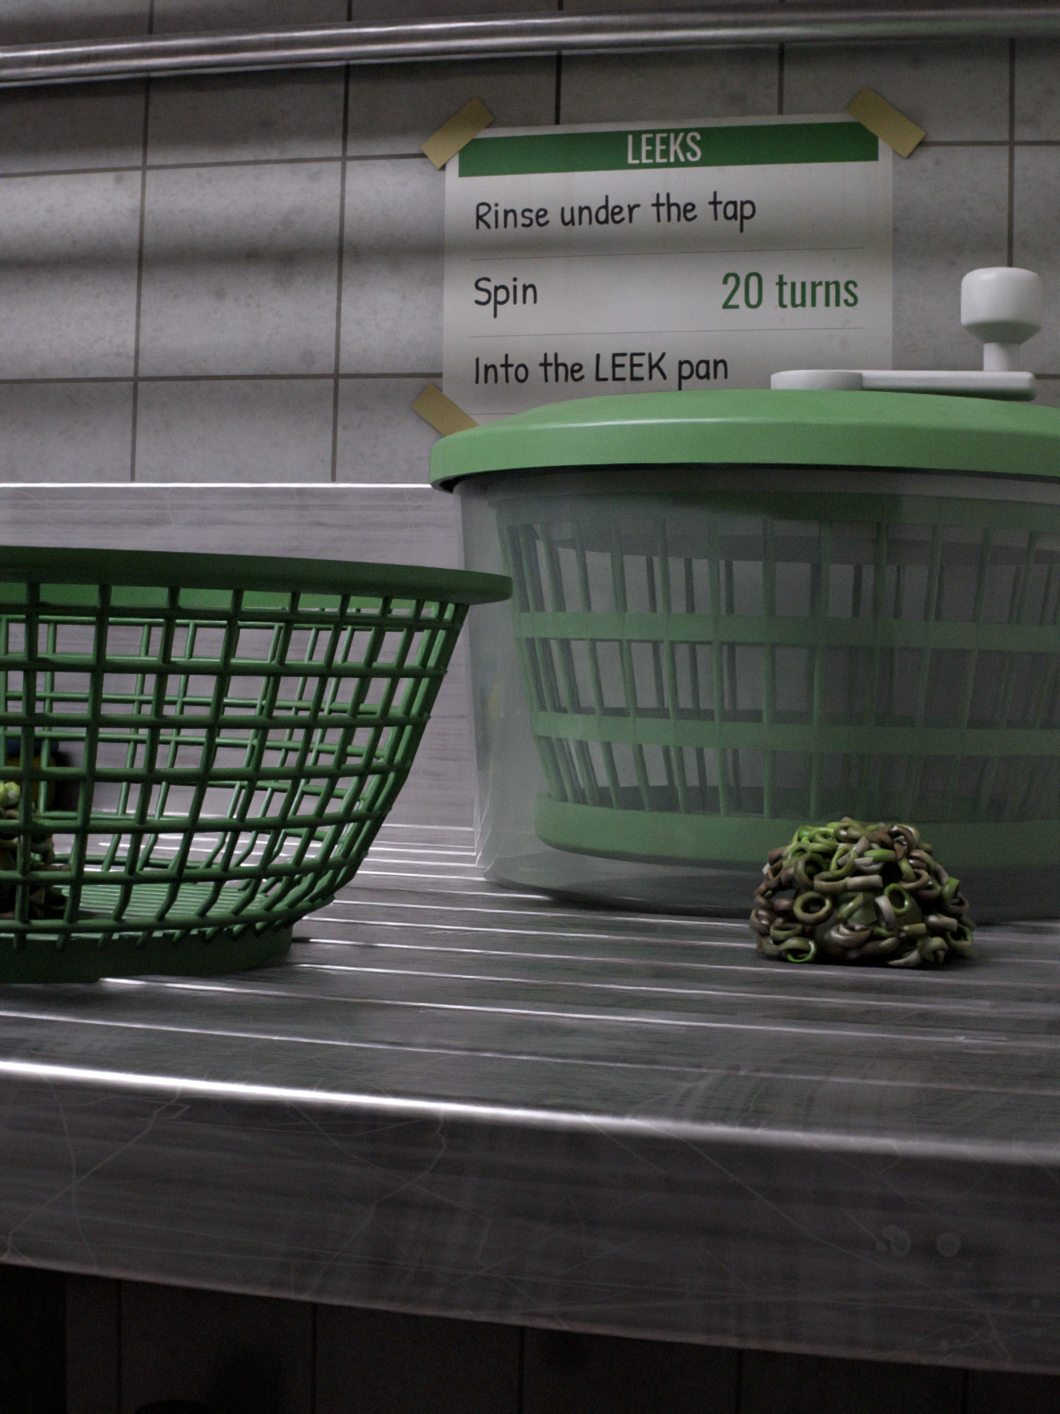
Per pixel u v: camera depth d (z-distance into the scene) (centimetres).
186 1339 105.5
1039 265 93.9
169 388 104.4
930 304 95.2
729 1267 37.4
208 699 66.2
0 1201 41.0
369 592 49.6
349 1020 46.7
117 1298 106.4
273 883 61.3
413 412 101.3
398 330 101.4
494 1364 101.5
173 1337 105.7
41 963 50.0
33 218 106.1
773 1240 37.2
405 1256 38.9
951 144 94.7
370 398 101.8
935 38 92.9
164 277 104.4
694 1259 37.6
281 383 103.0
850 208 95.8
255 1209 39.6
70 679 102.8
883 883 57.9
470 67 100.2
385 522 98.6
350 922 63.3
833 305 96.1
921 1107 38.9
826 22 93.4
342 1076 40.4
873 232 95.6
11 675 103.6
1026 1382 95.2
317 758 63.5
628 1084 40.5
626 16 95.6
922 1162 36.5
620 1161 37.8
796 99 96.4
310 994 49.3
